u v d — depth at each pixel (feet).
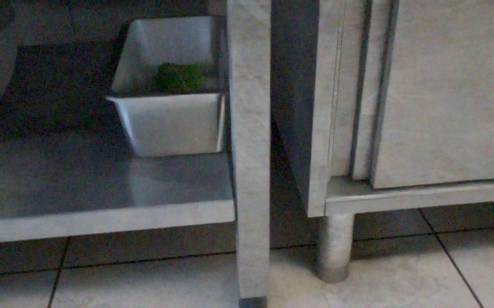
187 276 2.471
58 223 1.873
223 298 2.351
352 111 2.011
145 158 2.180
